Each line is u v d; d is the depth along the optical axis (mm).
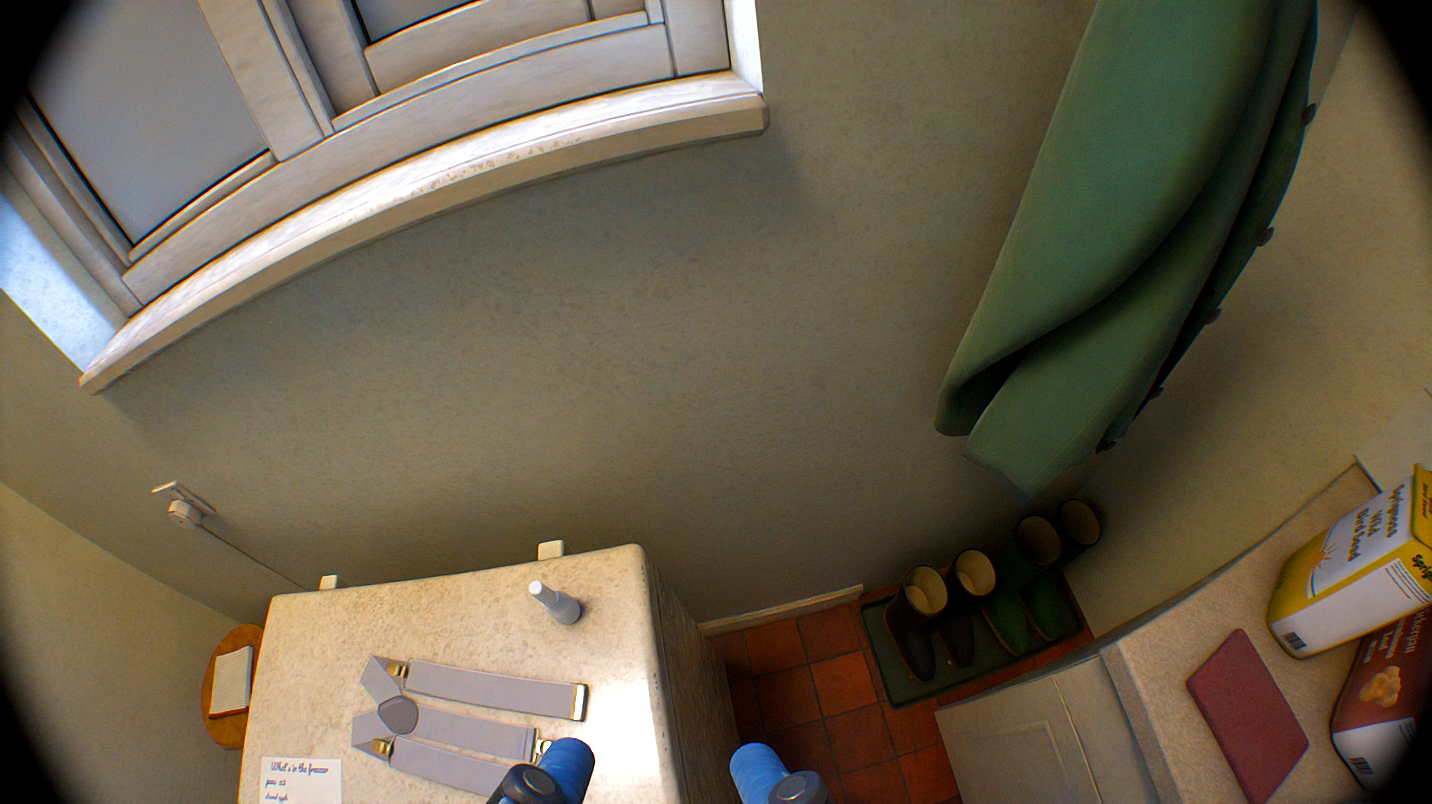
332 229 263
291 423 403
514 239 328
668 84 330
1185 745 233
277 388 366
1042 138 325
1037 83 285
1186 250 209
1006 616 1039
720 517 716
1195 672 265
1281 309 434
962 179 352
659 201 331
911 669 1049
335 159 313
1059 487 989
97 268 264
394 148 325
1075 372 318
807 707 1061
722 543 790
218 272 283
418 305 348
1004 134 321
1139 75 169
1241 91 125
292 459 443
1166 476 750
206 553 558
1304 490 425
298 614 478
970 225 390
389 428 444
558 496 595
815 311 441
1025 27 249
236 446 404
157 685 514
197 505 453
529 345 407
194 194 297
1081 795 373
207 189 298
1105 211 227
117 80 179
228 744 515
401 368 391
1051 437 364
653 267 374
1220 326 564
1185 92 148
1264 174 173
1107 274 245
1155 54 154
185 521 436
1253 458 528
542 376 437
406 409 430
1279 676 232
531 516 621
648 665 425
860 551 963
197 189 295
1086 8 232
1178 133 163
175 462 393
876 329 474
